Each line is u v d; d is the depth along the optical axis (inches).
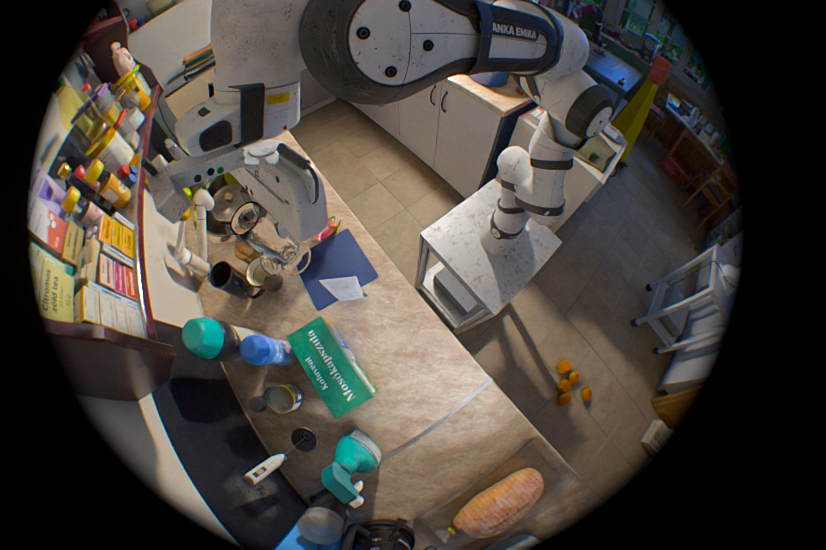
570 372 47.35
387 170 82.75
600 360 47.10
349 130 94.58
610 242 63.83
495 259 35.11
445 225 38.46
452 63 6.10
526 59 7.27
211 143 7.12
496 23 5.71
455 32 5.39
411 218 73.11
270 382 21.98
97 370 5.43
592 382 44.60
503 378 49.55
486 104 43.75
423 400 20.73
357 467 13.71
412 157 85.09
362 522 13.60
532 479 13.01
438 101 55.81
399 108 71.52
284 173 8.71
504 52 6.64
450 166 67.92
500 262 34.81
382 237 70.65
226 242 30.83
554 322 54.67
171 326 18.62
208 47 30.68
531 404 45.12
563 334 52.70
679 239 60.07
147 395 9.46
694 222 62.43
